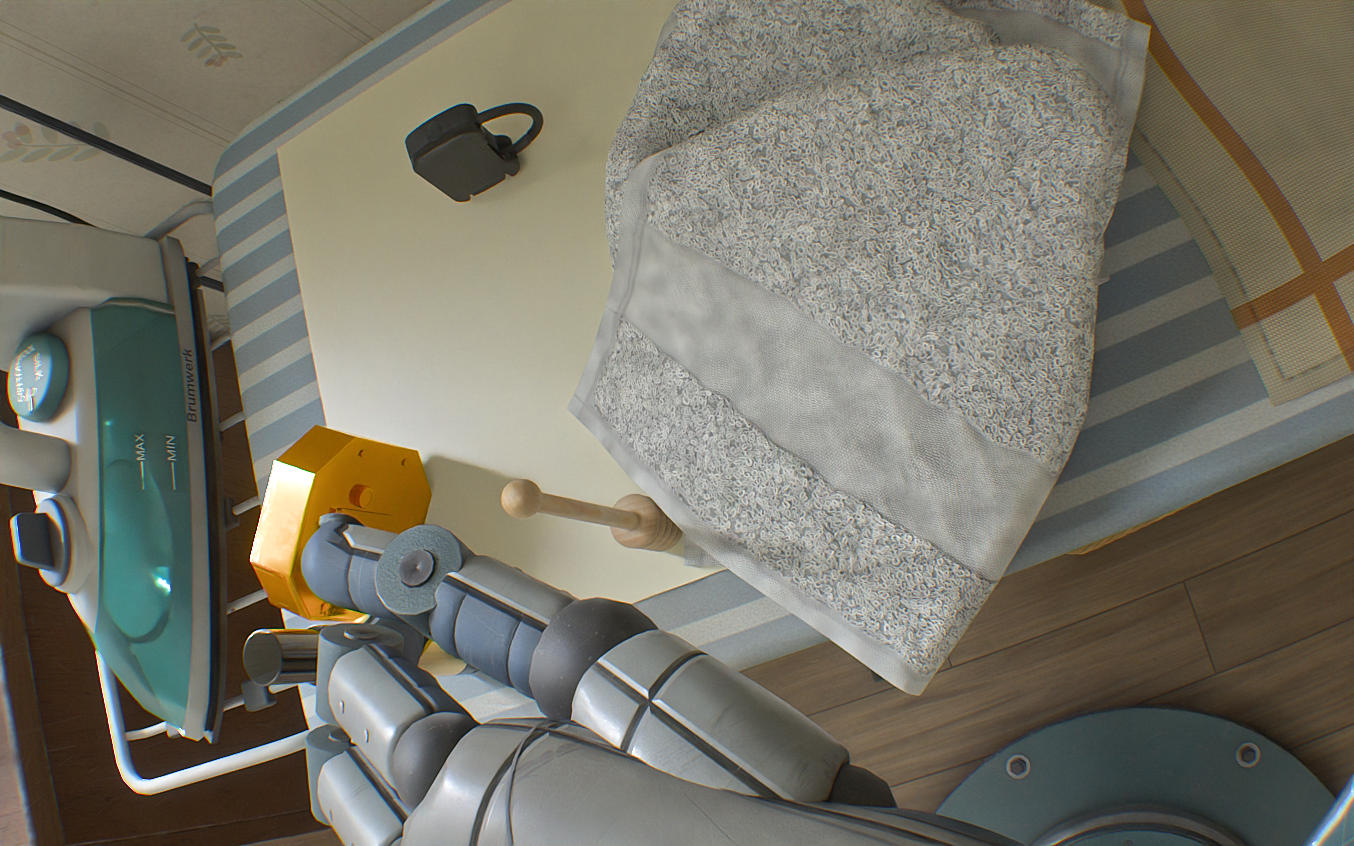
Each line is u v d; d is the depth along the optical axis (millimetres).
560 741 150
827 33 389
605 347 436
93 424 507
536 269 475
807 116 358
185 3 575
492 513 464
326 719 192
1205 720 1032
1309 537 1056
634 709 151
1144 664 1110
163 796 694
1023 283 337
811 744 146
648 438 412
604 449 447
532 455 461
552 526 451
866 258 359
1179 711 1045
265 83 668
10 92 583
